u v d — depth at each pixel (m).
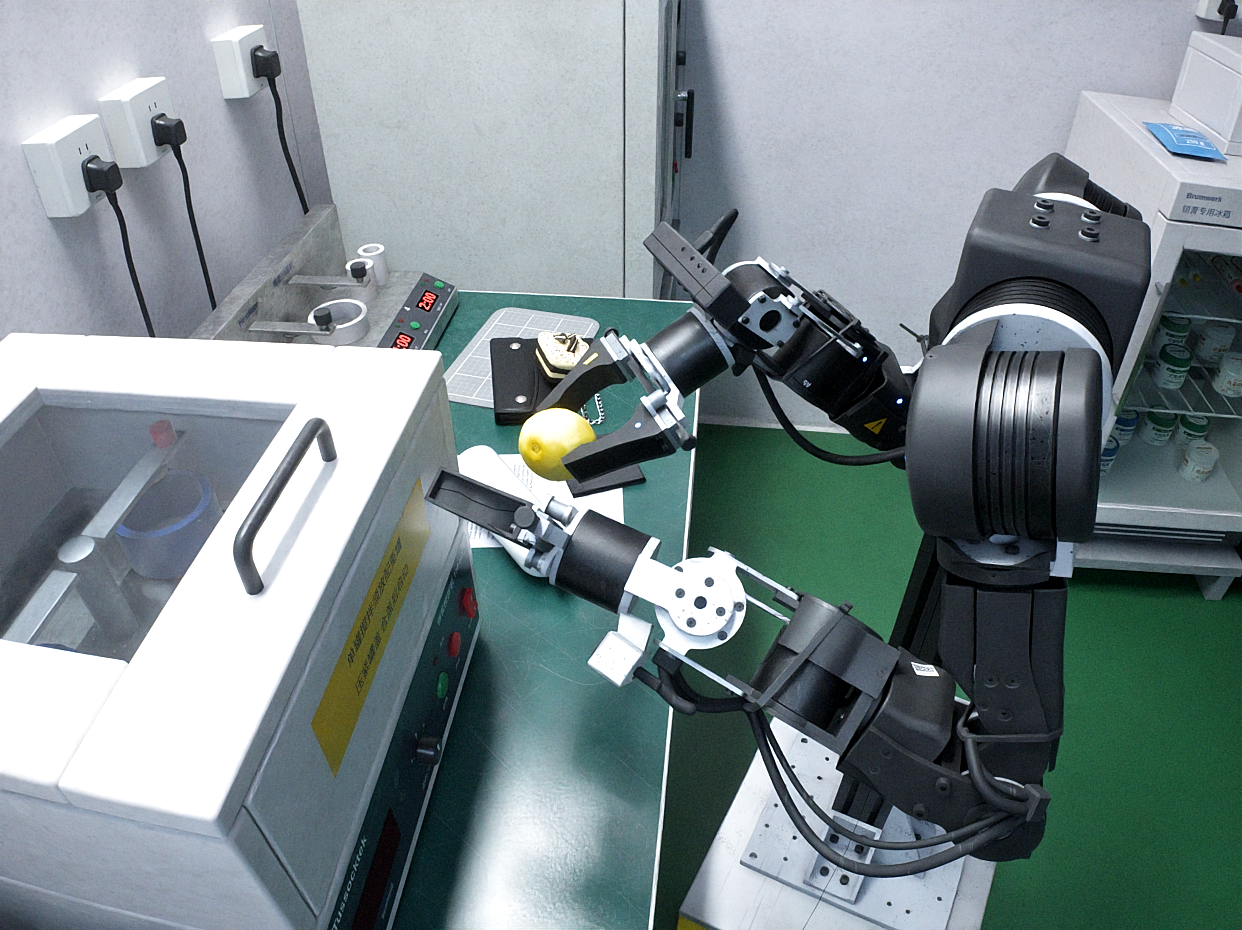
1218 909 1.309
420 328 1.278
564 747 0.779
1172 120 1.546
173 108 0.984
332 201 1.557
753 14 1.732
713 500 2.158
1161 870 1.376
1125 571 1.942
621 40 1.204
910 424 0.425
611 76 1.239
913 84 1.777
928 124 1.826
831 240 2.034
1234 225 1.313
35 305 0.844
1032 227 0.499
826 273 2.090
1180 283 1.578
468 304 1.419
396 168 1.372
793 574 1.960
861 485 2.196
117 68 0.925
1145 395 1.966
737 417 2.399
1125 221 0.512
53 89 0.827
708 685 1.726
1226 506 1.717
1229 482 1.793
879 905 0.910
